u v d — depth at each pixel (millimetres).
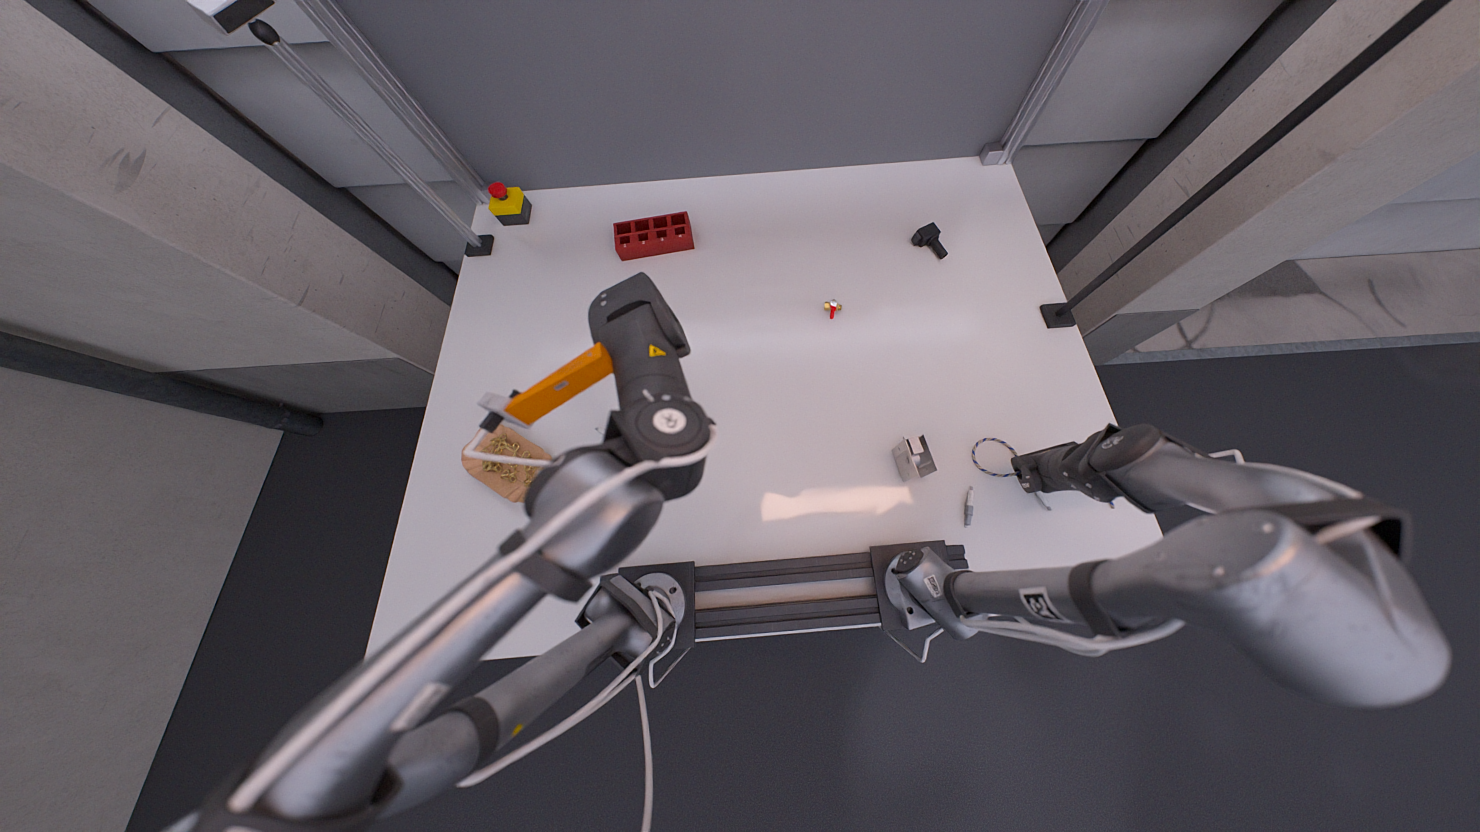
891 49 759
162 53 812
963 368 787
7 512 1001
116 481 1169
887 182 968
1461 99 638
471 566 676
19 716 1001
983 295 847
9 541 1001
